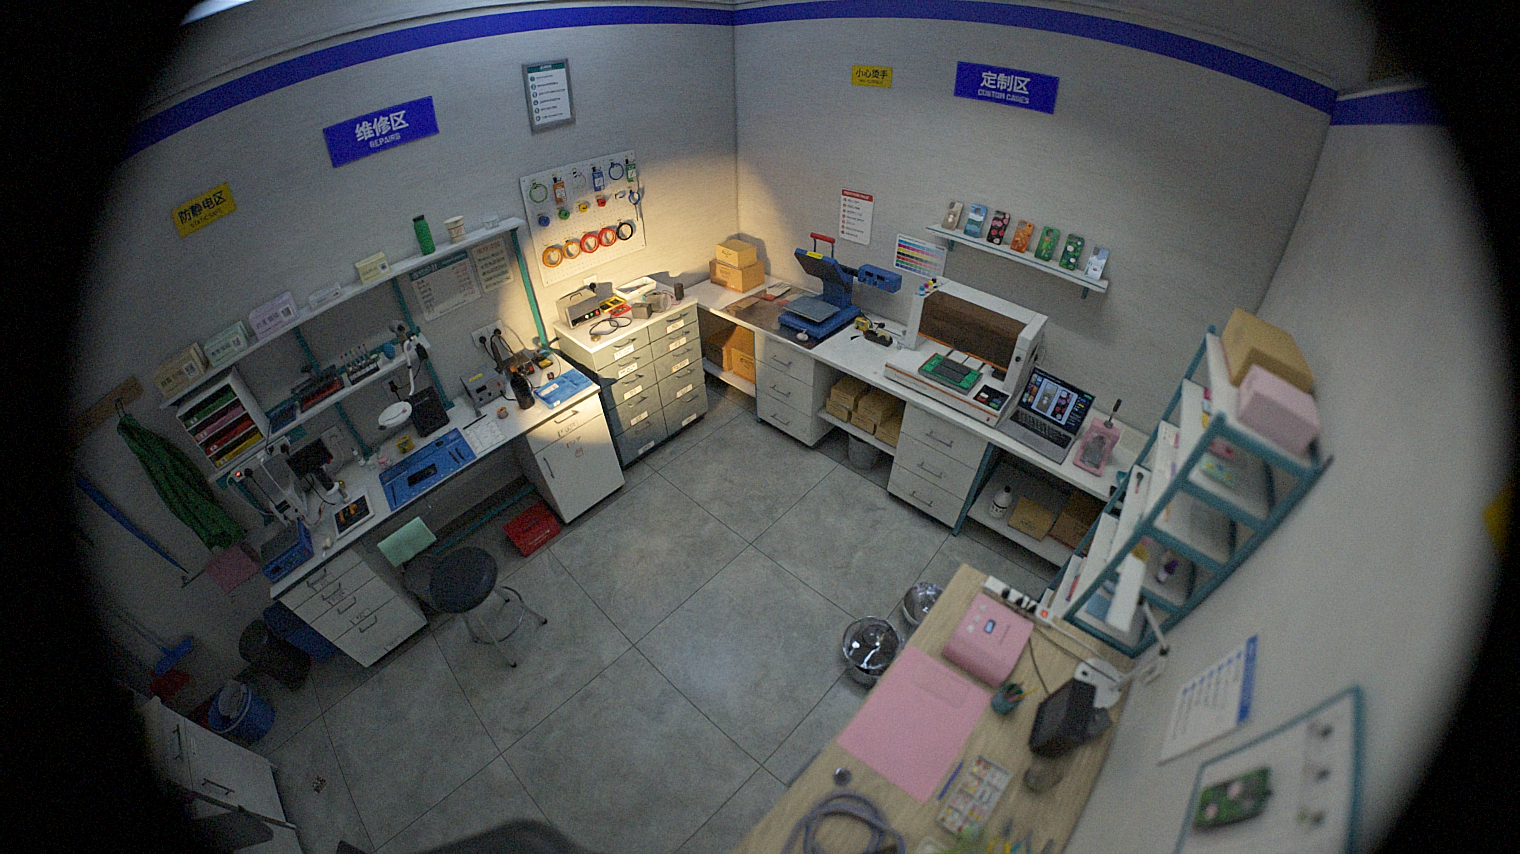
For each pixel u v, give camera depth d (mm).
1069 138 1635
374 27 1062
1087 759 992
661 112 2313
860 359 2457
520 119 1766
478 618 1686
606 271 2575
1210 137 1239
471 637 1950
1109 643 1287
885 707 1164
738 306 2816
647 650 2003
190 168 758
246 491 1326
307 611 1340
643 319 2447
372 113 1248
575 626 2065
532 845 561
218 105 742
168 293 851
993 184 1980
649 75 2131
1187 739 679
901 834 900
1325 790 270
